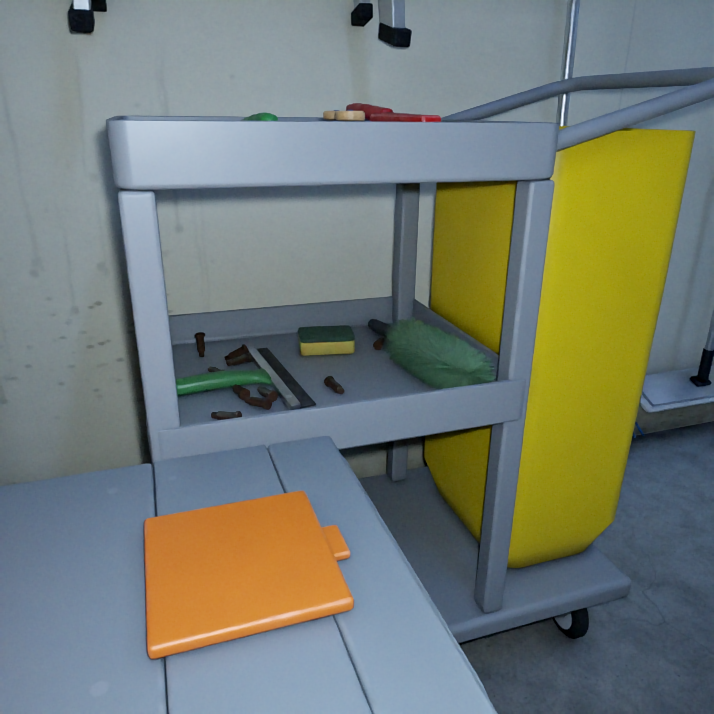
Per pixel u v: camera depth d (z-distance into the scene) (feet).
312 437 2.518
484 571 3.198
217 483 2.004
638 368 3.190
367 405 2.550
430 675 1.329
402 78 4.192
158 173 1.979
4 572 1.609
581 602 3.432
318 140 2.105
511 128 2.321
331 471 2.078
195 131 1.970
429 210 4.601
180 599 1.465
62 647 1.387
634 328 3.080
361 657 1.371
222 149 2.016
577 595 3.418
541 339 2.921
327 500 1.923
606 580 3.515
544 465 3.224
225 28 3.740
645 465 5.672
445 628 1.457
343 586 1.511
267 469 2.085
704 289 5.799
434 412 2.675
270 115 2.195
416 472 4.548
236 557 1.605
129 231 2.018
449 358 2.904
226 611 1.431
